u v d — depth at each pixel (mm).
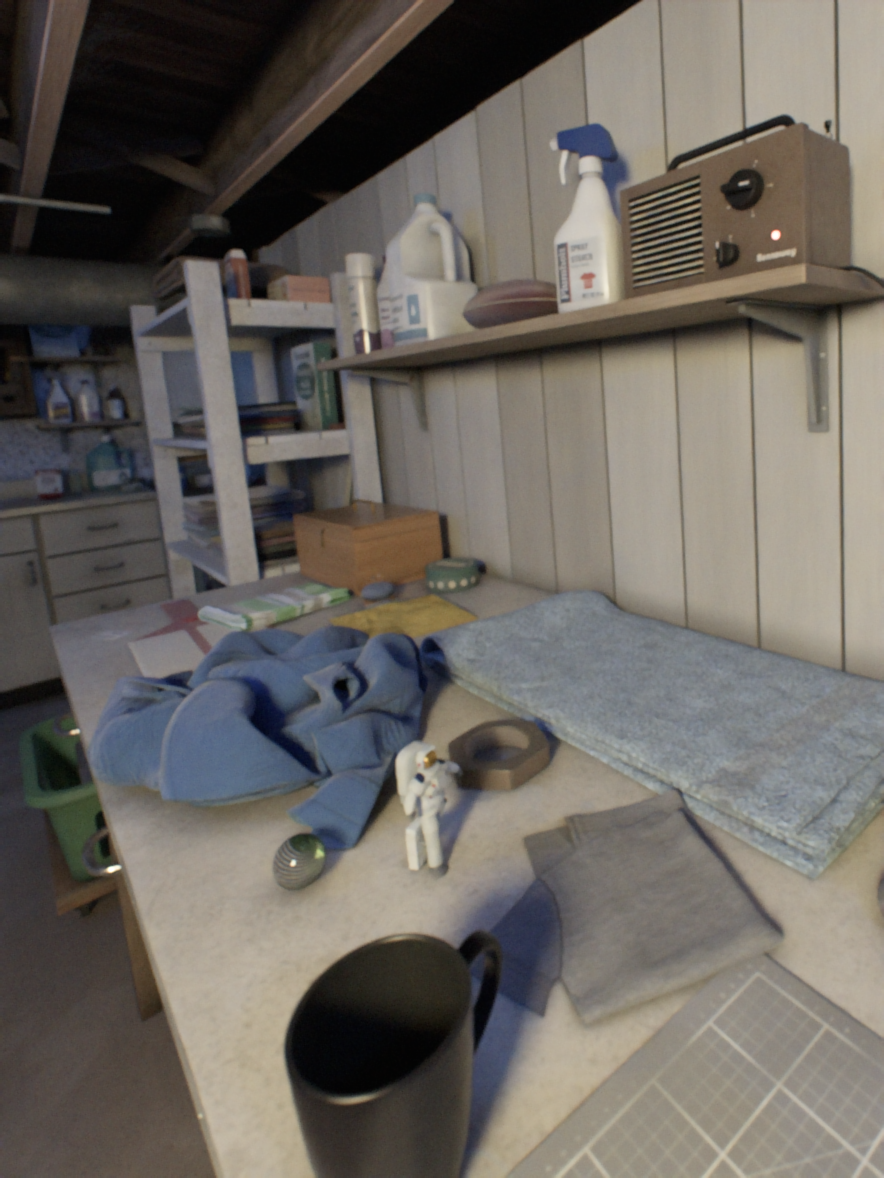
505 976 445
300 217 2407
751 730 709
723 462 974
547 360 1240
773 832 560
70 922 1646
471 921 497
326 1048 335
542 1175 330
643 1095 364
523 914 495
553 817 614
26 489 3275
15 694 2944
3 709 2918
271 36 1365
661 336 1029
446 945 352
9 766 2427
